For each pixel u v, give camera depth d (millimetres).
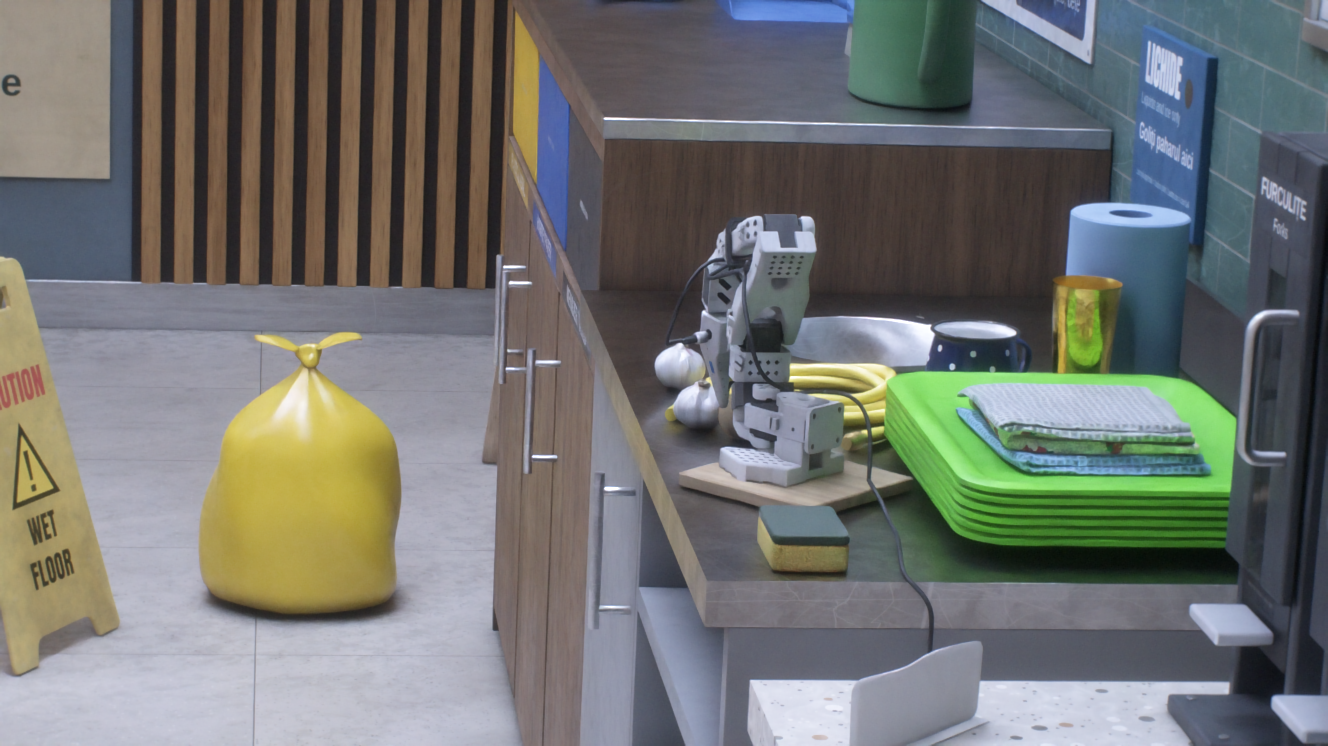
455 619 5468
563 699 4135
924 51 3845
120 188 7431
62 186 7417
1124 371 3236
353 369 7196
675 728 3356
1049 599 2696
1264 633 2288
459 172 7496
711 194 3766
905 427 3000
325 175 7451
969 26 3904
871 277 3808
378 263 7510
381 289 7539
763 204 3775
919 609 2686
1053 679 2712
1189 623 2713
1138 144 3648
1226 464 2904
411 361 7293
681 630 3181
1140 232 3204
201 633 5342
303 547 5379
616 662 3509
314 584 5398
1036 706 2386
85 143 7389
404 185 7483
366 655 5265
